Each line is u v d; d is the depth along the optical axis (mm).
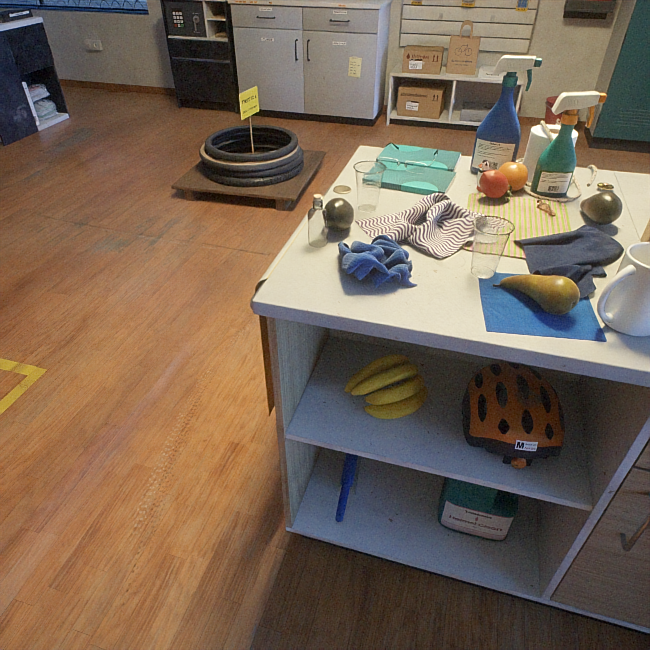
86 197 3245
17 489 1581
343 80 4109
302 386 1196
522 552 1310
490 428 1022
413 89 4163
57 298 2379
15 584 1355
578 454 1074
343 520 1381
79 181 3444
